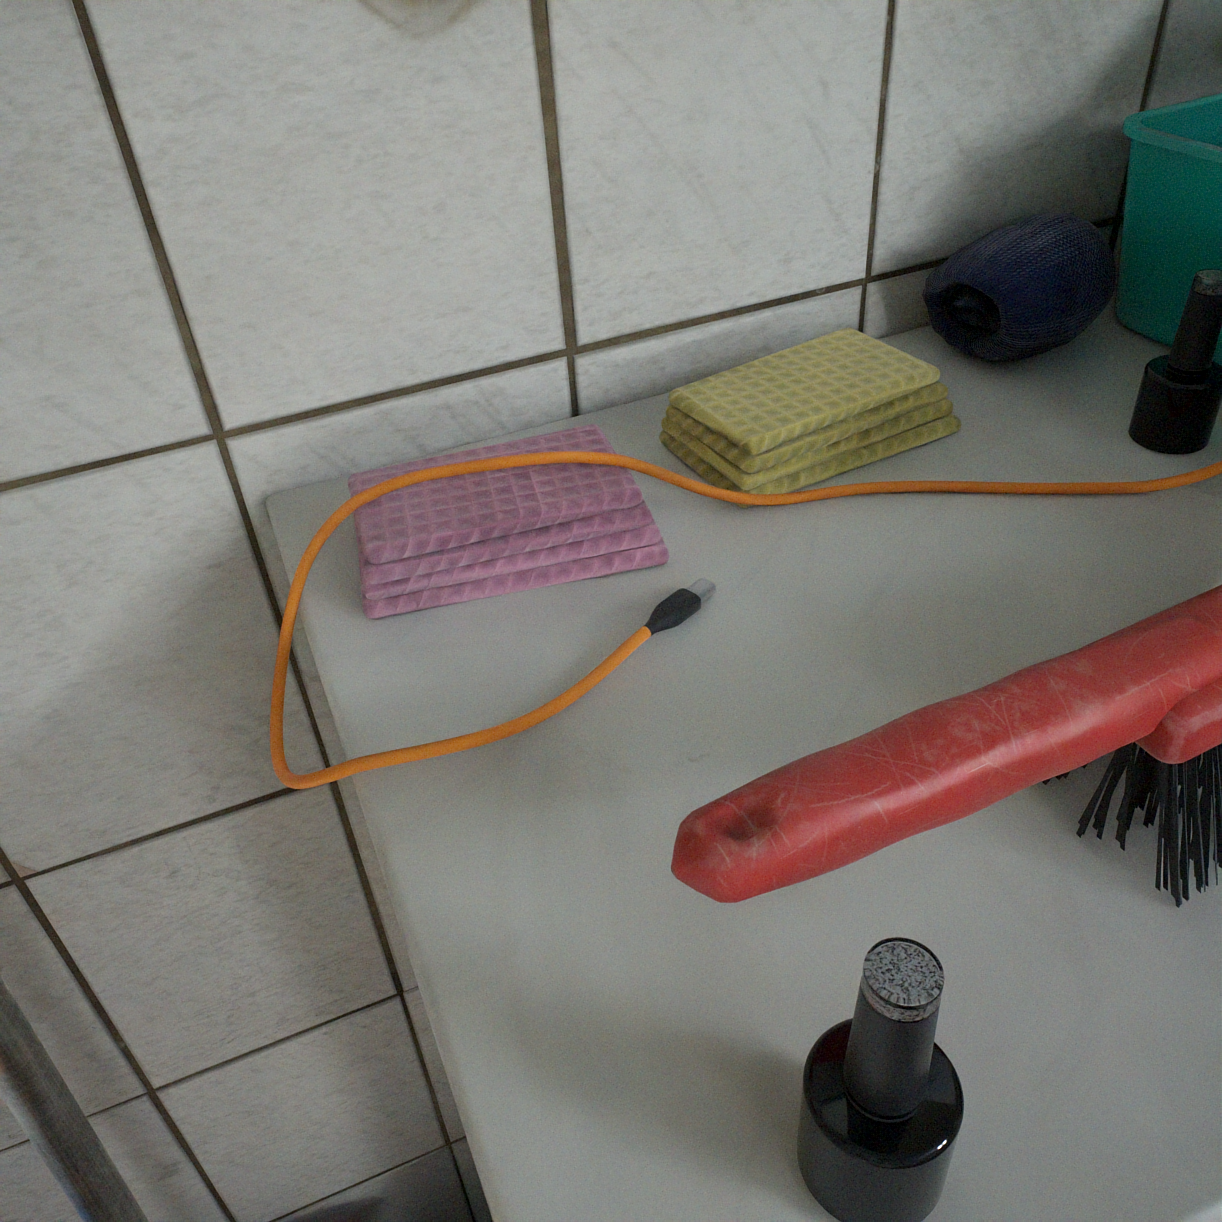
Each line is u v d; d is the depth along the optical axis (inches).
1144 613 14.41
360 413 18.36
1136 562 15.29
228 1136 28.07
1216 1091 9.35
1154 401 17.14
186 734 20.60
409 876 11.74
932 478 17.36
